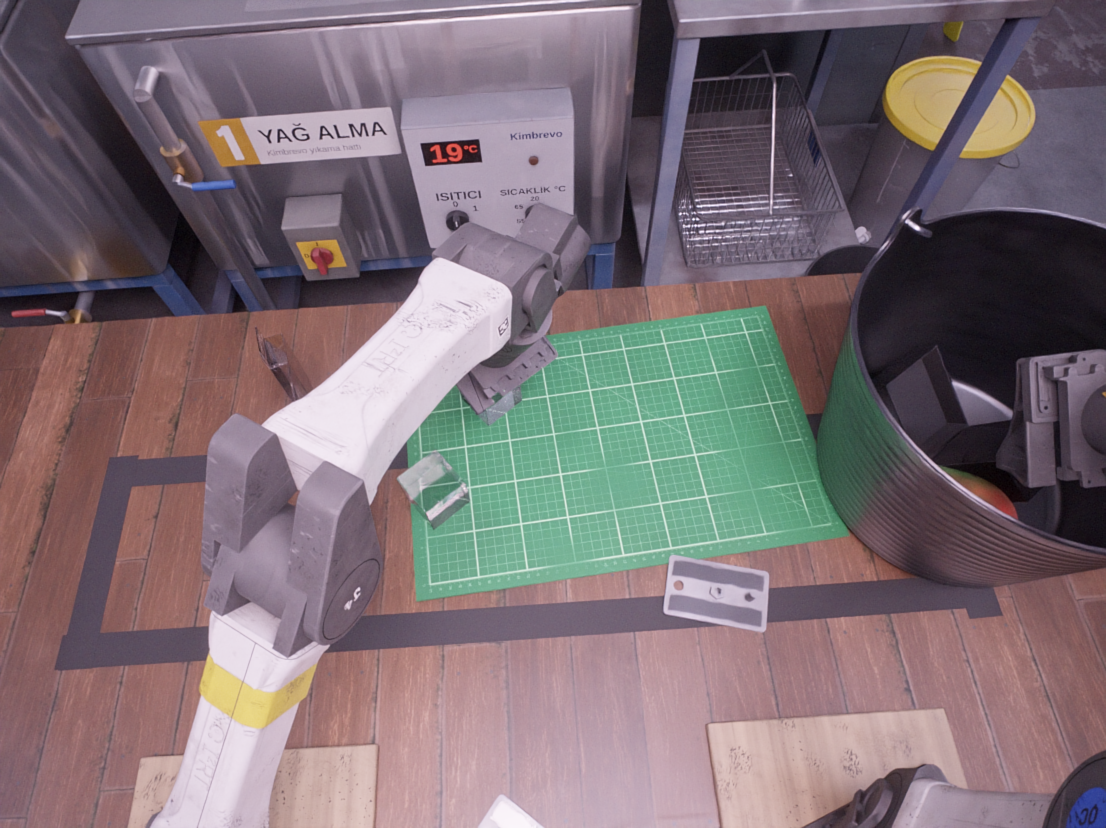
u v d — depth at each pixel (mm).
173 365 874
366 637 709
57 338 899
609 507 764
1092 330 694
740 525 750
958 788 450
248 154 1164
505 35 1014
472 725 668
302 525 386
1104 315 679
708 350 856
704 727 660
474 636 707
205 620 722
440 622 714
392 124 1132
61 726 678
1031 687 667
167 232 1426
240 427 399
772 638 697
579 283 1869
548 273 527
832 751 638
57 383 866
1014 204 1954
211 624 440
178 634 716
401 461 801
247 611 445
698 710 668
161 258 1396
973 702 663
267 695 435
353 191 1248
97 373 872
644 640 700
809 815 615
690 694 675
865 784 625
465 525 759
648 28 1823
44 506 789
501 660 695
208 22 973
